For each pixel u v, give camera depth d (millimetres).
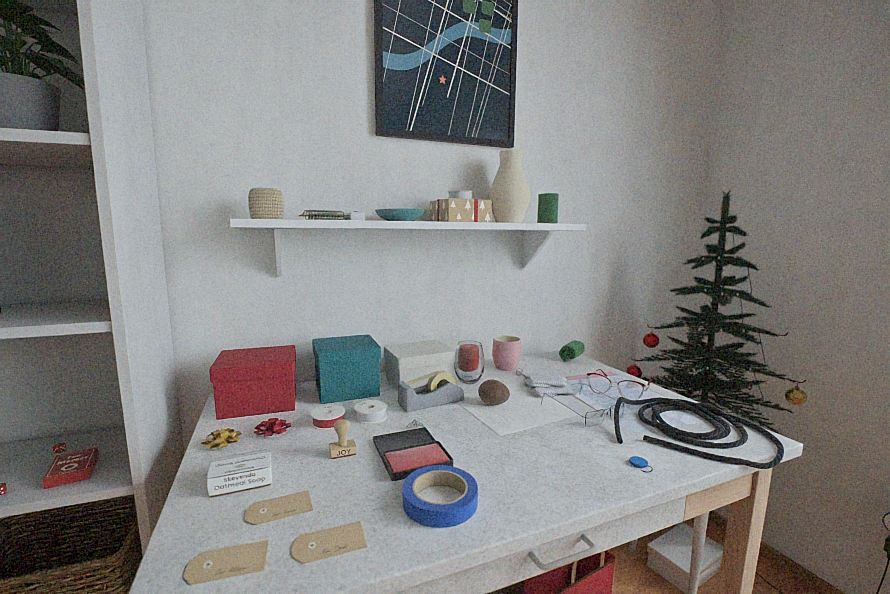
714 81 1513
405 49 1068
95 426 918
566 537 617
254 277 1028
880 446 1133
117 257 662
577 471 683
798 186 1290
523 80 1223
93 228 864
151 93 894
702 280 1221
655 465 700
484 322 1296
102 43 637
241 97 960
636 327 1546
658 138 1451
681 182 1524
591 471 682
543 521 563
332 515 573
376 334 1169
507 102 1197
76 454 780
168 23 886
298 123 1014
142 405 738
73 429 903
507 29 1164
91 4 601
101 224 644
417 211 1011
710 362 1274
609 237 1433
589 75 1306
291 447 755
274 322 1062
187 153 936
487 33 1144
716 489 747
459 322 1263
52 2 755
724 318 1203
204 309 997
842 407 1212
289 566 483
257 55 959
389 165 1113
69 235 850
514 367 1189
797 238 1301
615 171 1401
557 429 831
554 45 1244
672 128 1469
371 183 1102
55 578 719
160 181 925
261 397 885
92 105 617
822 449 1264
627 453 739
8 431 859
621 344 1530
